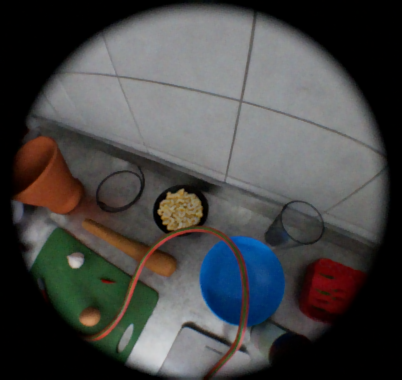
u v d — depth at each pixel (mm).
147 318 345
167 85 274
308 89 186
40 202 377
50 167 345
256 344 277
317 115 206
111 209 489
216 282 374
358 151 214
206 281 357
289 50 160
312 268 357
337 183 281
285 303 361
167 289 385
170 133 378
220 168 405
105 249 432
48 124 633
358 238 359
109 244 438
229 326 344
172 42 207
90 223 434
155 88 288
